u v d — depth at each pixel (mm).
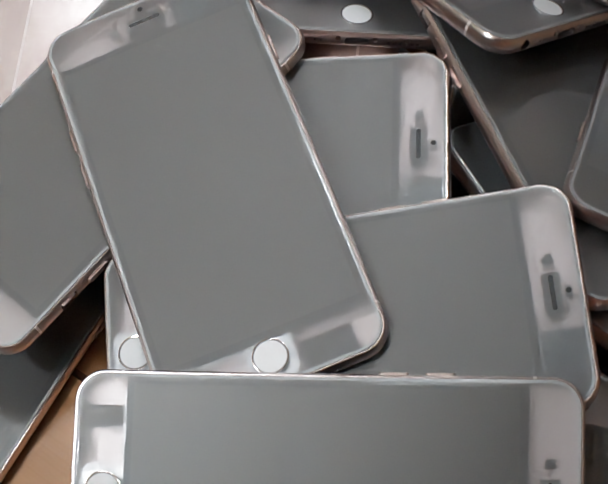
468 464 390
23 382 469
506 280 412
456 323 412
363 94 461
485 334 408
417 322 416
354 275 419
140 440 410
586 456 411
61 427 470
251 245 431
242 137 446
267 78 452
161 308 431
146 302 433
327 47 492
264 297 424
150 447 409
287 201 434
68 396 475
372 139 453
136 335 440
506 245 416
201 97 456
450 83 505
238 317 424
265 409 405
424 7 472
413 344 413
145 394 413
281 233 430
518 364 402
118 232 445
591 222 423
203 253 435
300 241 428
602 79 459
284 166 439
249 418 405
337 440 399
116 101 463
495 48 442
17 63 506
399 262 424
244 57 457
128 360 437
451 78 506
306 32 480
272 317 421
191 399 410
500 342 406
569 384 390
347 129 457
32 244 458
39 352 474
